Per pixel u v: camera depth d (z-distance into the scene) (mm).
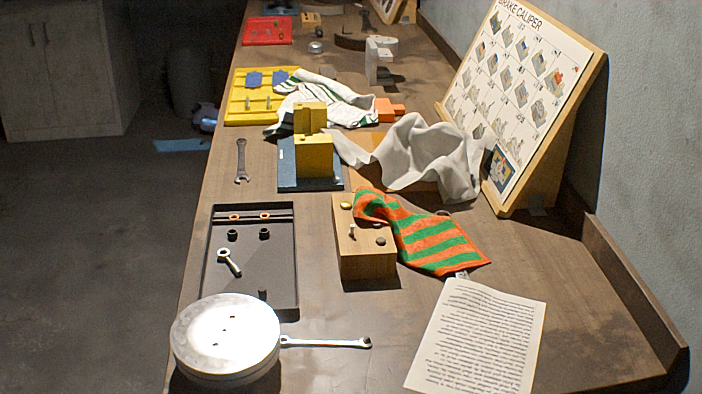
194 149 3011
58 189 2641
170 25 3355
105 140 3103
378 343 687
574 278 792
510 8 1088
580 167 892
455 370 648
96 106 3043
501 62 1069
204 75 3226
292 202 931
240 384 593
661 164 665
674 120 631
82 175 2761
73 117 3060
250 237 864
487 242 867
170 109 3472
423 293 767
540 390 619
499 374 642
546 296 760
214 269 797
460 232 874
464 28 1470
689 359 600
